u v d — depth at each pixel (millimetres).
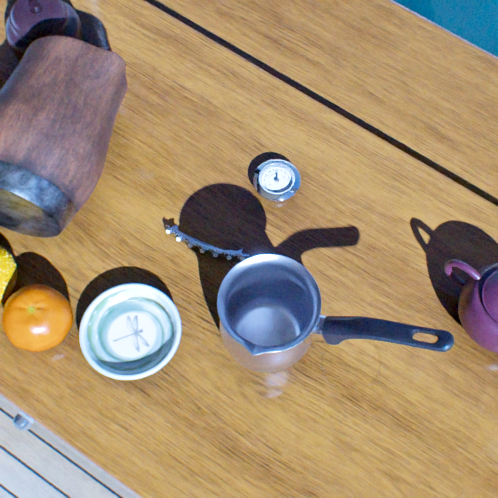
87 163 816
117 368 809
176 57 983
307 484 784
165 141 934
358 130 952
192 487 778
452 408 822
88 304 849
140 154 925
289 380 825
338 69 1059
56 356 824
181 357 830
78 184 812
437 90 1053
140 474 781
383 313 860
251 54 1062
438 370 837
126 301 840
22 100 799
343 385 826
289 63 1059
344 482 787
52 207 792
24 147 779
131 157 923
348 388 825
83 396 809
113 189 905
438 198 920
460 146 1019
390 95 1046
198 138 937
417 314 861
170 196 905
